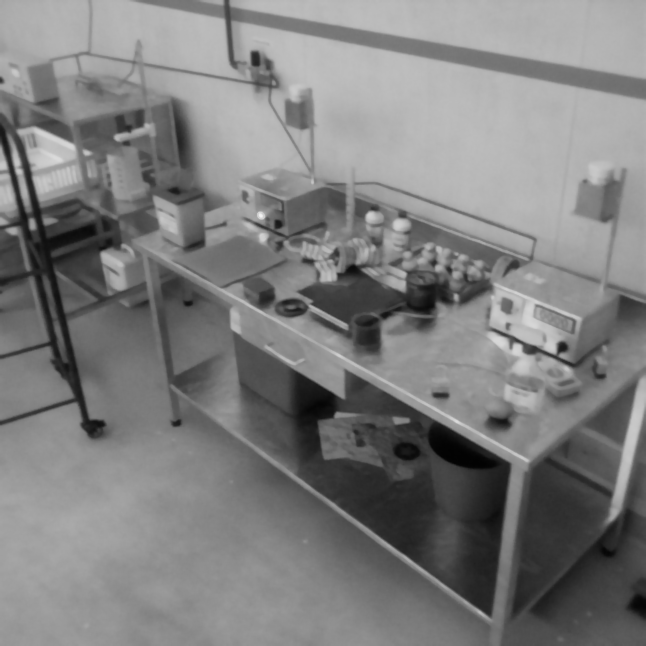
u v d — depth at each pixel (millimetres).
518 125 2383
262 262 2647
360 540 2703
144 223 4438
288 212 2768
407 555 2359
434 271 2451
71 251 4739
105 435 3230
